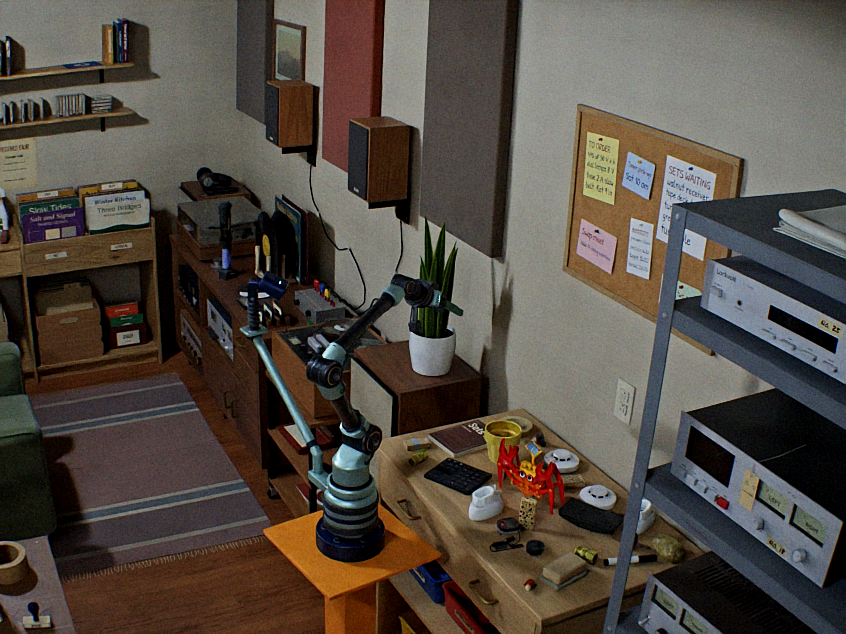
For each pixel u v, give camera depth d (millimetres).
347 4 3685
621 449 2633
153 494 3915
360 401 3248
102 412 4528
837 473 1562
